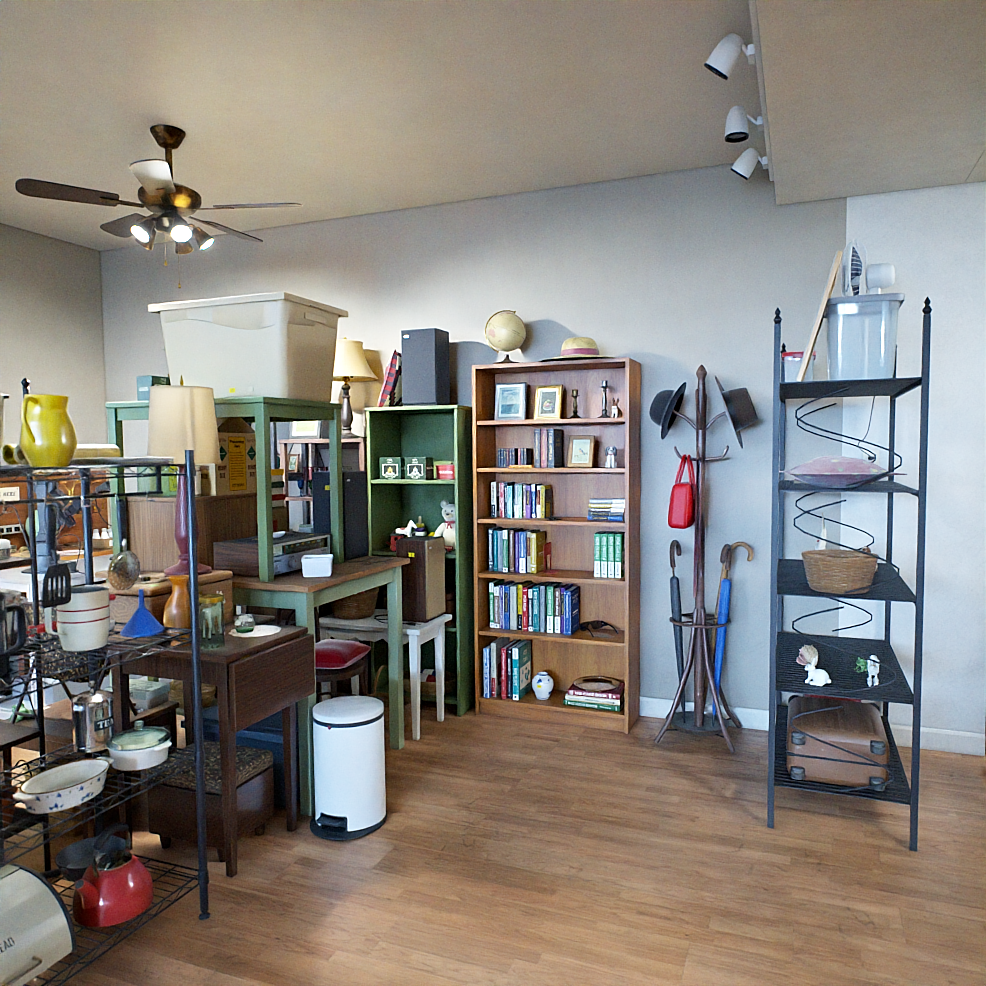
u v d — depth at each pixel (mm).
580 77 2823
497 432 4189
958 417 3409
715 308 3757
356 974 2039
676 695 3636
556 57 2678
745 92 2953
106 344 5209
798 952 2112
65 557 4329
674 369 3846
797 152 2978
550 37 2547
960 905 2322
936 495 3459
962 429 3406
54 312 4870
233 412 2965
